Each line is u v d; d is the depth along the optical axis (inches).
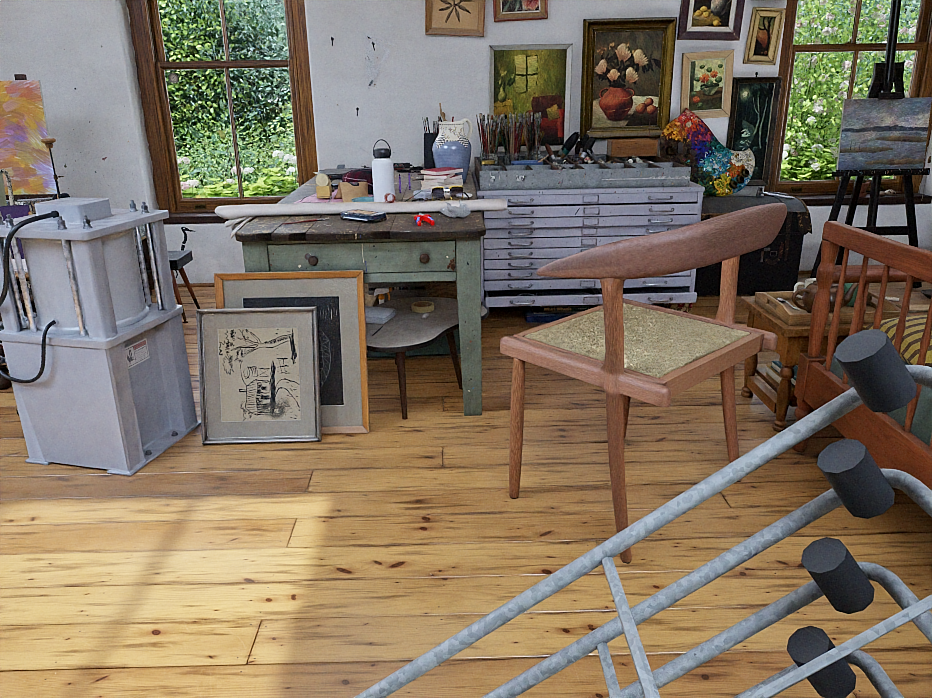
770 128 182.39
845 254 90.04
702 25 174.67
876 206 175.44
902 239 193.44
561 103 179.42
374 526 87.83
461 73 177.87
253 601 75.49
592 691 63.62
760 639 69.18
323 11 172.69
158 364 108.83
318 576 79.11
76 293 94.16
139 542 85.59
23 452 107.29
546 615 72.77
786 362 105.34
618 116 180.81
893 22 165.77
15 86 158.64
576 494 93.86
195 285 193.72
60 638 70.87
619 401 76.35
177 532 87.38
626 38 174.50
